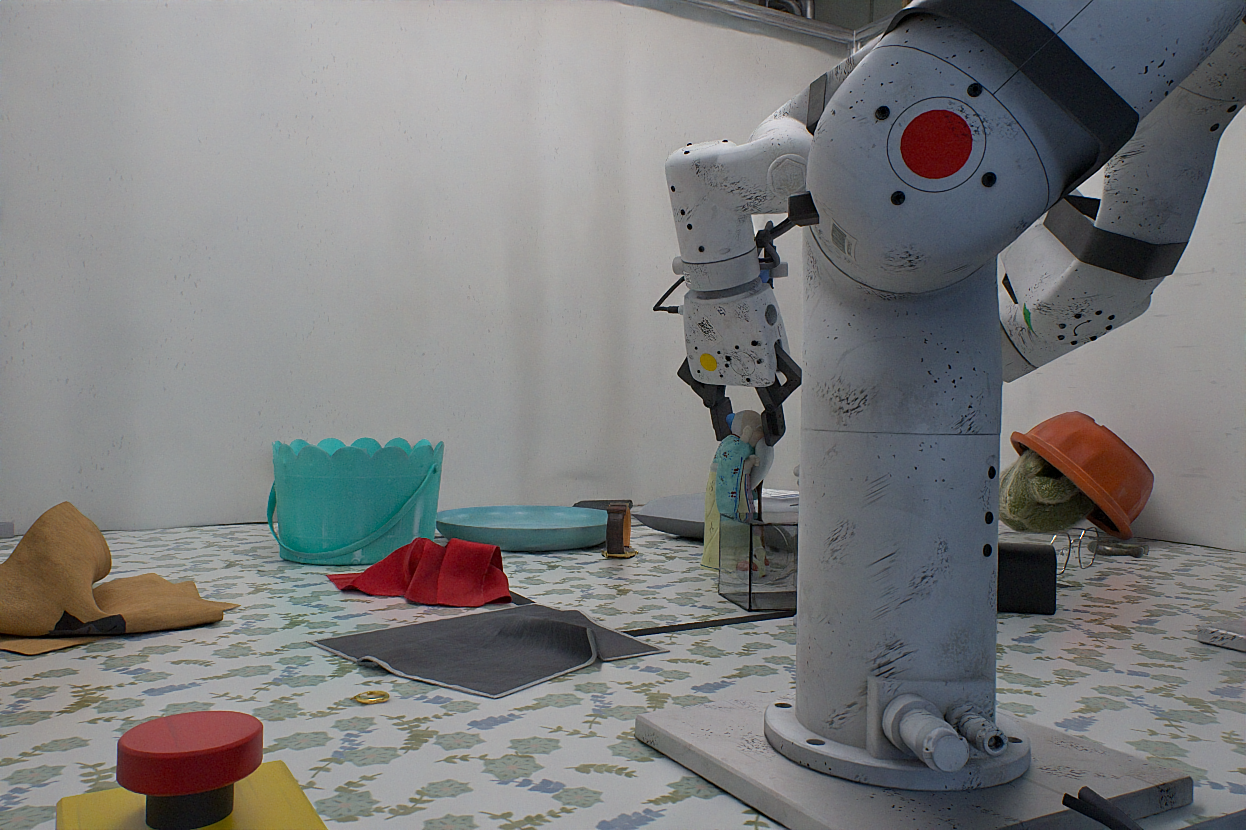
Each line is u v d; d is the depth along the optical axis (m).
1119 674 0.689
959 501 0.456
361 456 1.046
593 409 1.635
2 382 1.235
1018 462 1.397
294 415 1.409
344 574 0.999
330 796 0.456
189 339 1.338
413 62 1.488
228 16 1.359
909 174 0.384
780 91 1.822
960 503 0.457
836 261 0.460
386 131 1.466
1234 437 1.297
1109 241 0.707
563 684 0.635
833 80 0.981
